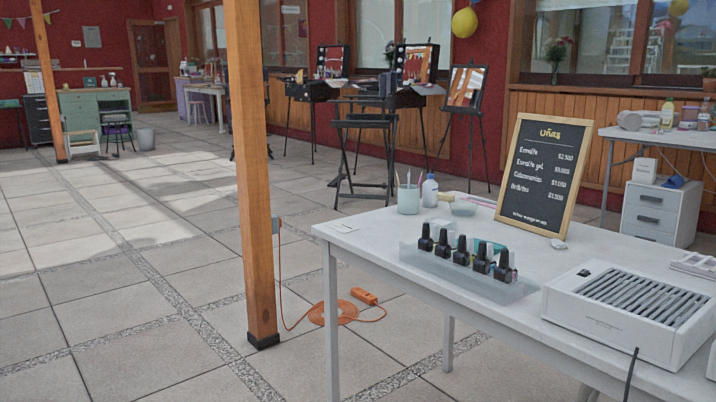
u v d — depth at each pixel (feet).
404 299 8.800
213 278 9.706
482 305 3.446
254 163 6.651
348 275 9.784
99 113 25.926
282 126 26.515
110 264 10.408
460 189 15.946
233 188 16.321
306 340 7.566
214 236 11.971
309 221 12.994
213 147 23.727
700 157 11.675
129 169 19.216
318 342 7.510
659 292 3.054
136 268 10.199
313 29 22.940
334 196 15.283
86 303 8.768
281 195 15.440
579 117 13.784
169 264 10.383
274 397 6.314
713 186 11.571
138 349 7.367
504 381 6.572
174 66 38.943
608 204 13.617
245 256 7.106
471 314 3.675
